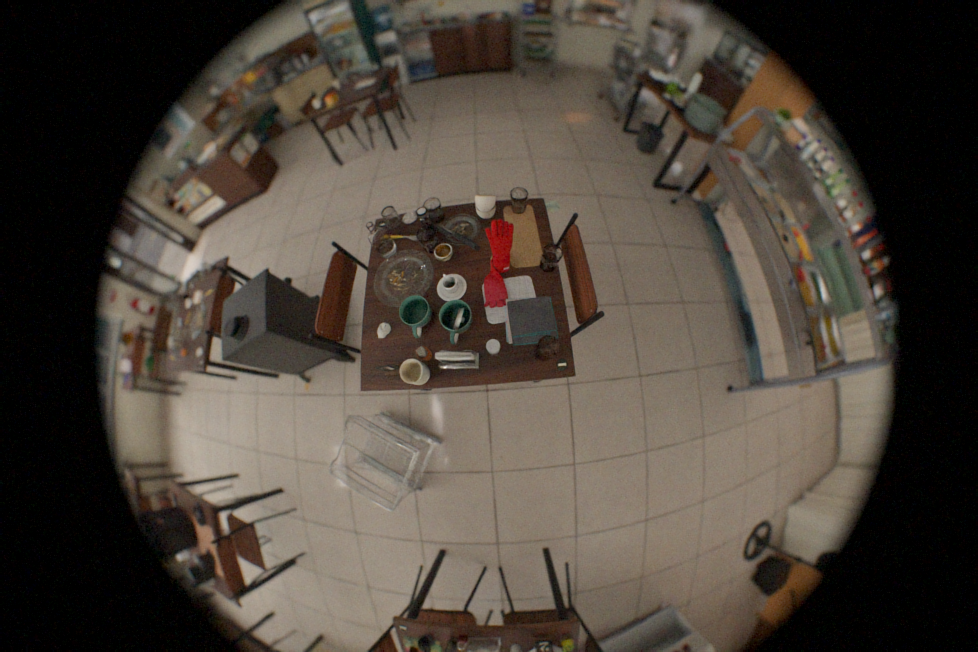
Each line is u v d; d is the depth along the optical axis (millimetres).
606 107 2333
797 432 1363
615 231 1852
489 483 1481
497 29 1888
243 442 1562
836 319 780
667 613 1024
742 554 1159
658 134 1886
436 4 1579
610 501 1412
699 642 593
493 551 1367
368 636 1142
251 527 994
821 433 1309
